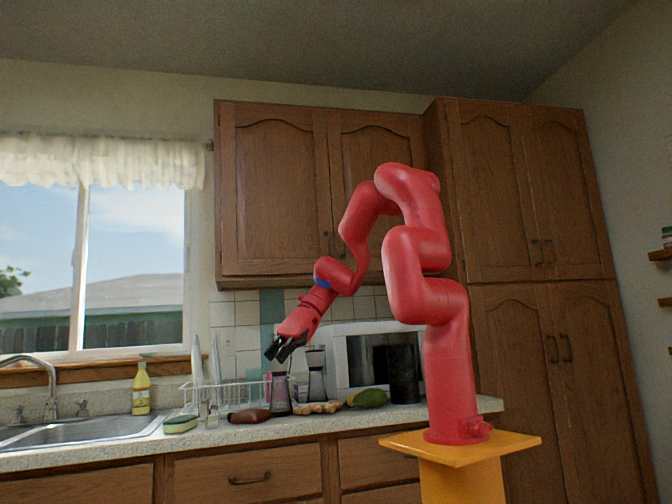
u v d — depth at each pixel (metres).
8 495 1.057
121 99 1.938
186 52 1.889
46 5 1.588
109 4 1.603
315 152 1.761
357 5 1.689
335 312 1.966
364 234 1.112
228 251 1.590
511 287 1.687
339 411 1.374
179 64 1.965
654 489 1.653
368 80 2.185
